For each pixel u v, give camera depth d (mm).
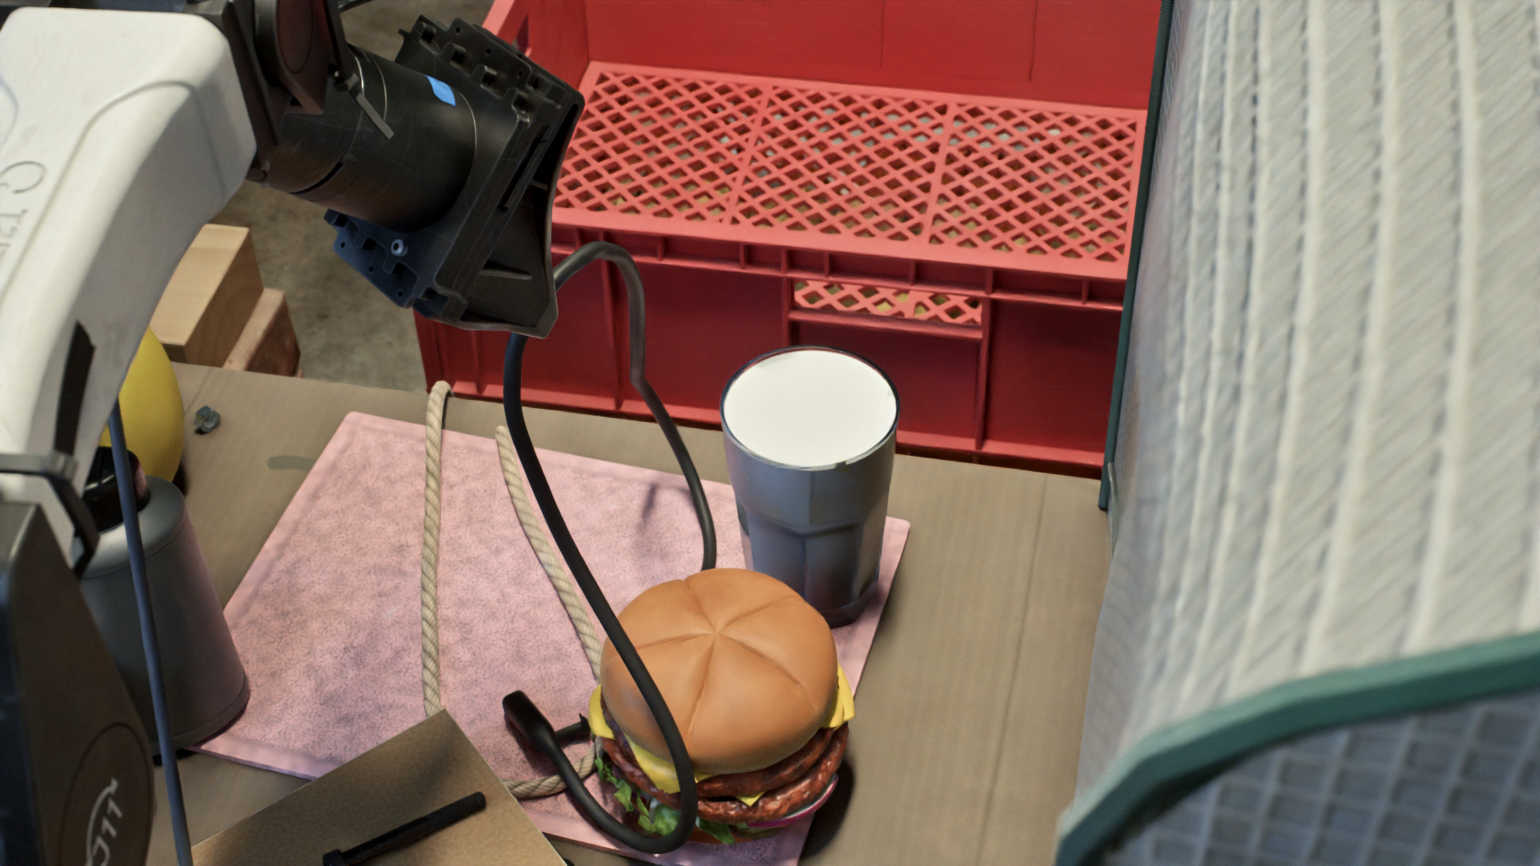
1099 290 1209
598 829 983
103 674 507
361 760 961
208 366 1228
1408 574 315
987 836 980
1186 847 332
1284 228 405
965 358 1265
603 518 1127
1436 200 382
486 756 1015
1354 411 351
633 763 945
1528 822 308
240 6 598
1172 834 331
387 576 1100
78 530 489
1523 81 393
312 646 1067
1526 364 337
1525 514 312
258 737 1026
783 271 1231
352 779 954
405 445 1170
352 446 1171
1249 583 337
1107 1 1504
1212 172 444
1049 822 985
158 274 579
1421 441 337
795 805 942
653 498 1137
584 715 1031
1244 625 329
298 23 634
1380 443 342
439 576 1099
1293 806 318
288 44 626
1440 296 362
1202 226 435
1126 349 1047
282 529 1126
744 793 930
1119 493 1079
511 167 754
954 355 1265
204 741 1024
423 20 791
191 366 1228
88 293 535
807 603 975
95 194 544
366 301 2144
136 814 533
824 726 946
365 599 1088
